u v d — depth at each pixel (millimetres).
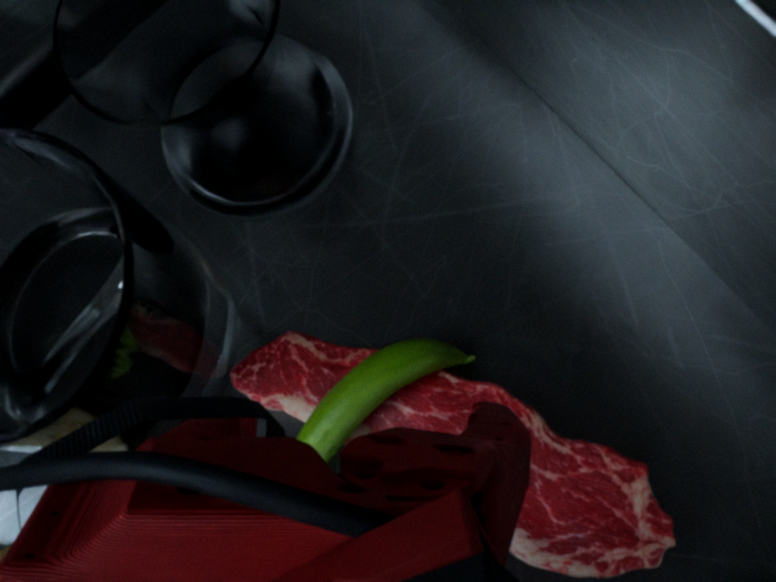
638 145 284
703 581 295
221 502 129
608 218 323
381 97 345
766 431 300
